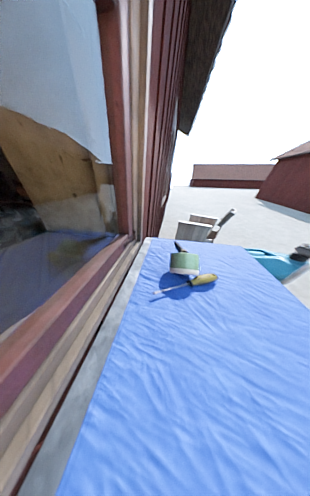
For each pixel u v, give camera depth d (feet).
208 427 0.511
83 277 0.675
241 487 0.412
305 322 0.915
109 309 1.016
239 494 0.402
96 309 0.759
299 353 0.745
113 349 0.740
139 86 0.800
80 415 0.532
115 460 0.446
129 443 0.476
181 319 0.913
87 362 0.687
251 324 0.892
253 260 1.647
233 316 0.943
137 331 0.833
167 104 2.145
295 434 0.502
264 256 3.262
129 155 0.883
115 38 0.547
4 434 0.342
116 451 0.461
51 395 0.453
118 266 1.062
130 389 0.600
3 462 0.344
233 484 0.415
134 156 0.950
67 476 0.420
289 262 2.857
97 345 0.759
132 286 1.193
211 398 0.580
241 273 1.401
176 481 0.417
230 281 1.281
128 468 0.434
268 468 0.440
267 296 1.120
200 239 5.921
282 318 0.938
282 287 1.223
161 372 0.656
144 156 1.060
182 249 1.731
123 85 0.636
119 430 0.500
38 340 0.415
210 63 3.878
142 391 0.595
